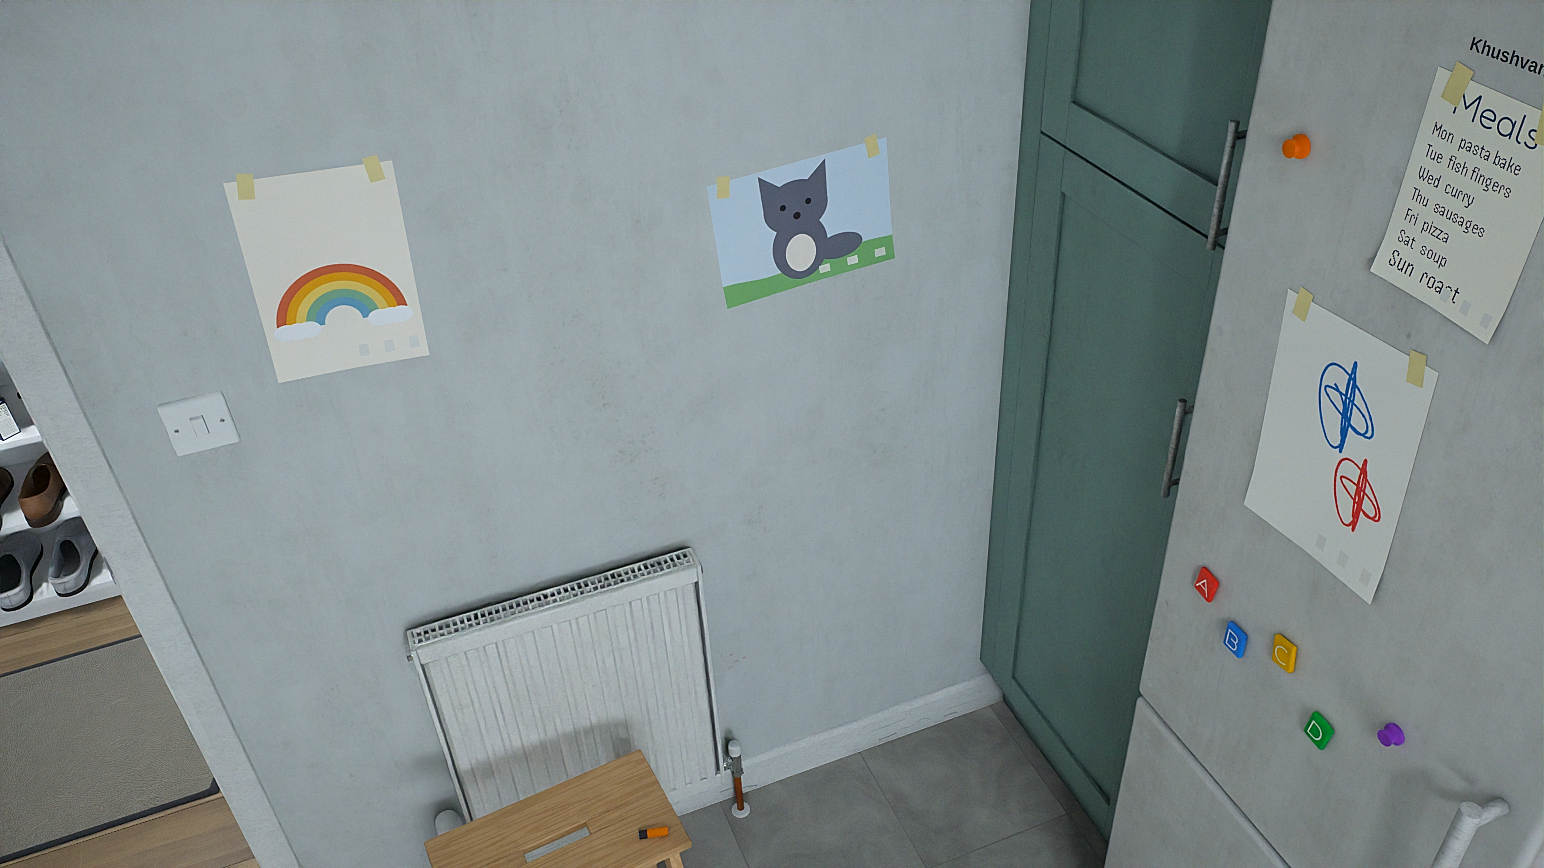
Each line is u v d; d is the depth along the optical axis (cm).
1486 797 125.5
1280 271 134.2
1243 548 153.5
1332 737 146.5
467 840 198.3
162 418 165.6
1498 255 107.5
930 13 177.1
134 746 276.4
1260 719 159.5
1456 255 111.6
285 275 162.1
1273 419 141.6
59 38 137.4
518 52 157.7
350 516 186.5
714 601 226.4
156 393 164.3
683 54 166.3
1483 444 114.4
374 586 195.3
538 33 157.4
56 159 144.0
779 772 260.2
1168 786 186.6
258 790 207.6
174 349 161.9
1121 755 216.3
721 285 189.1
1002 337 217.6
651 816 200.5
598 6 158.4
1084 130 177.3
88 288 153.4
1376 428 126.6
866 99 180.9
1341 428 131.5
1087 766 232.1
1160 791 189.3
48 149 143.1
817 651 245.4
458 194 165.1
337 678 202.7
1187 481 161.2
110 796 265.1
